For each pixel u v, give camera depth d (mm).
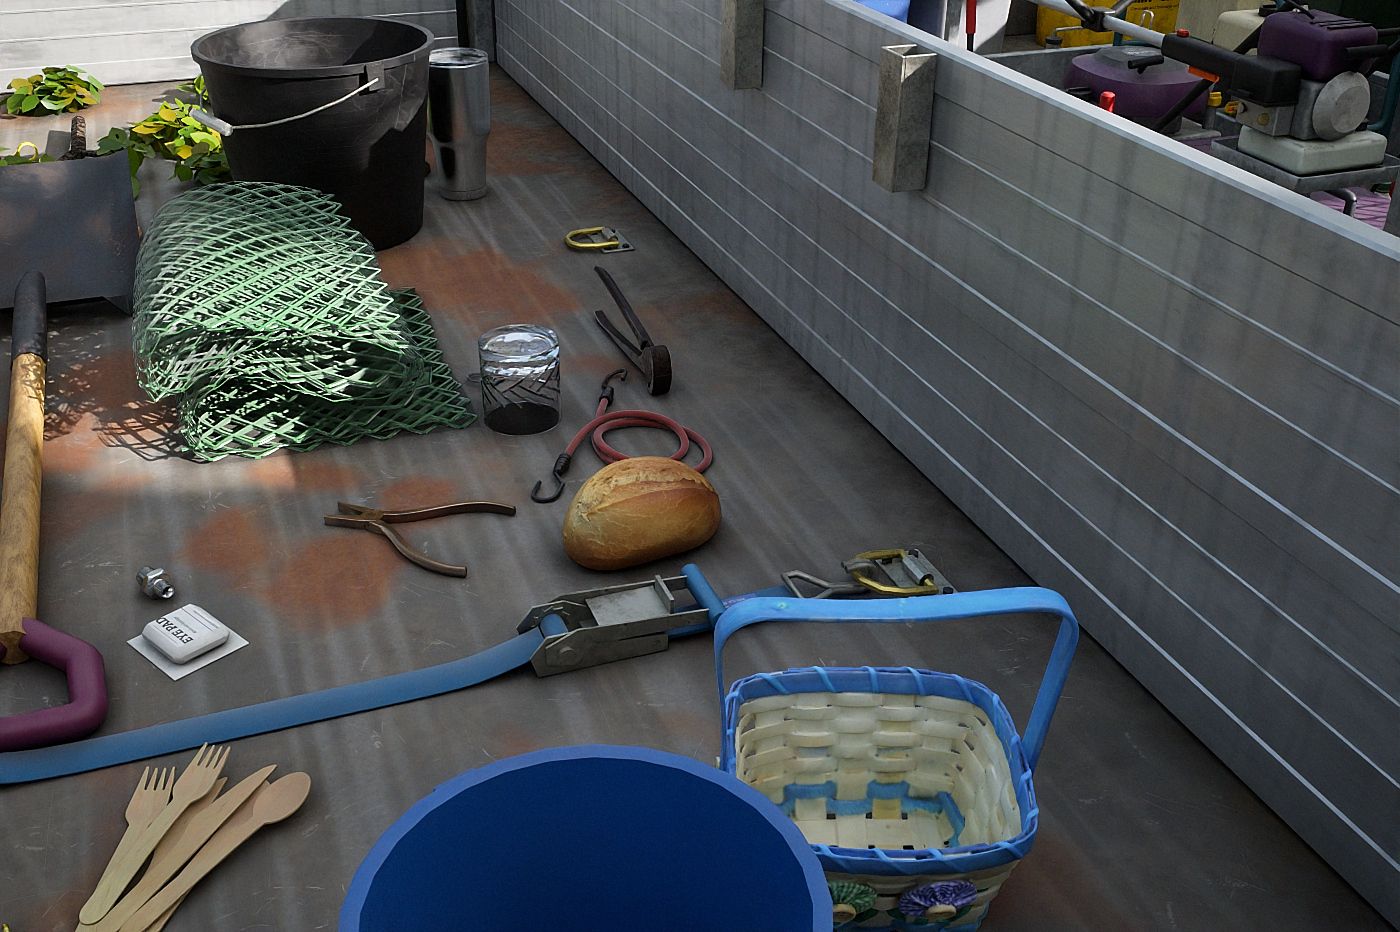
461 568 1212
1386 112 3659
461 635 1145
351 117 1773
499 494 1341
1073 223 1071
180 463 1389
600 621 1106
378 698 1069
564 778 725
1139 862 931
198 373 1391
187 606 1146
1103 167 1024
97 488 1345
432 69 1978
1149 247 993
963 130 1200
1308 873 924
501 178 2178
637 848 743
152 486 1349
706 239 1835
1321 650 899
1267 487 921
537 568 1231
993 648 1135
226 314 1345
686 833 728
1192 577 1010
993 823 871
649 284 1805
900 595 1178
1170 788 993
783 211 1589
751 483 1363
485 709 1063
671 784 721
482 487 1352
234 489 1345
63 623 1155
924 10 6879
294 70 1715
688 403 1511
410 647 1130
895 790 944
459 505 1305
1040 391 1156
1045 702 831
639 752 724
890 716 921
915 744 933
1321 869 927
